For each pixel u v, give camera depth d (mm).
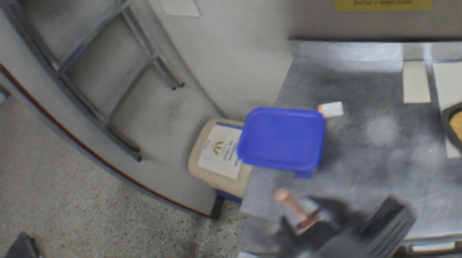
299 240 75
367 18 631
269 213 309
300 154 355
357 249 73
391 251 131
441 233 290
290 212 319
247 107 961
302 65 679
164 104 650
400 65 683
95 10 371
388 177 401
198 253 475
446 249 416
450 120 471
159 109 616
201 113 875
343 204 158
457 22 634
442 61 691
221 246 572
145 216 497
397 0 591
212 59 771
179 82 723
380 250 121
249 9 625
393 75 650
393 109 552
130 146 404
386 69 670
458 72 649
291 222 301
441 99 571
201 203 657
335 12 623
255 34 680
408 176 401
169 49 733
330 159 433
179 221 594
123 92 405
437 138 476
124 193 536
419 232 296
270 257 305
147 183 411
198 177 624
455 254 600
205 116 900
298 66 674
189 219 636
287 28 660
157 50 589
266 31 670
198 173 626
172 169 577
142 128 497
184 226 582
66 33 244
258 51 724
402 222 143
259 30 670
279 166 326
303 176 322
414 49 668
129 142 401
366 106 560
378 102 571
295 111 432
